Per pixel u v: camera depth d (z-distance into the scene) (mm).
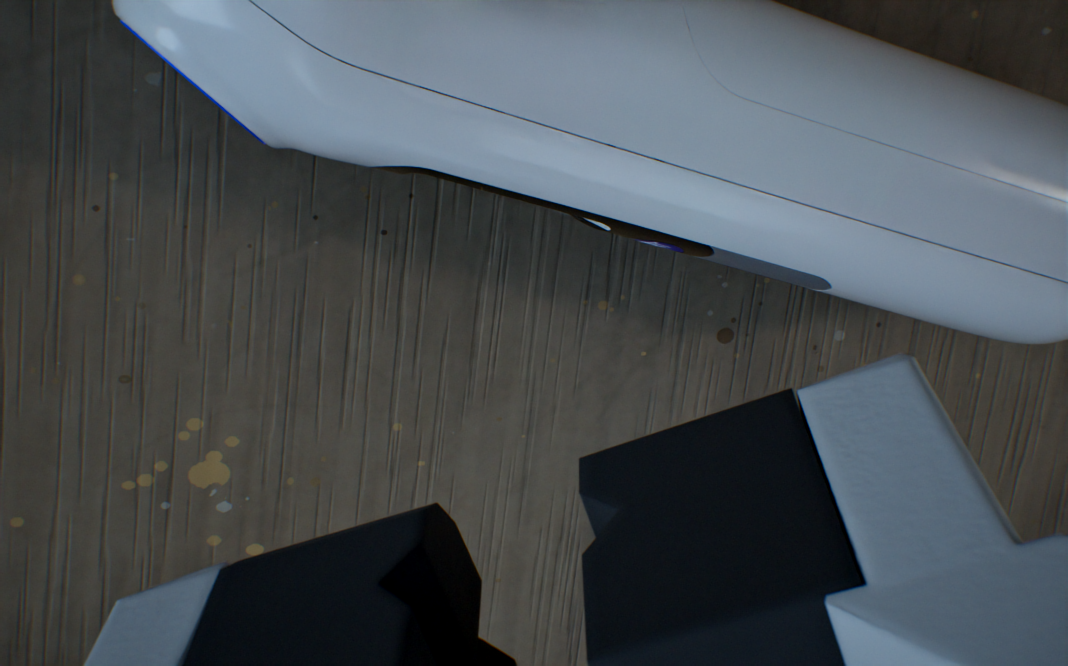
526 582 210
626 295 202
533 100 151
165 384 186
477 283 195
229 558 196
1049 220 175
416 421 198
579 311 200
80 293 180
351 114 147
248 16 141
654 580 50
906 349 218
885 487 50
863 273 172
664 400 208
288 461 194
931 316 182
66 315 180
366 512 200
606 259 199
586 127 153
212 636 57
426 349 195
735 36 159
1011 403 227
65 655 193
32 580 189
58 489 186
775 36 162
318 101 146
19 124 172
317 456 195
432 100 147
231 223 183
